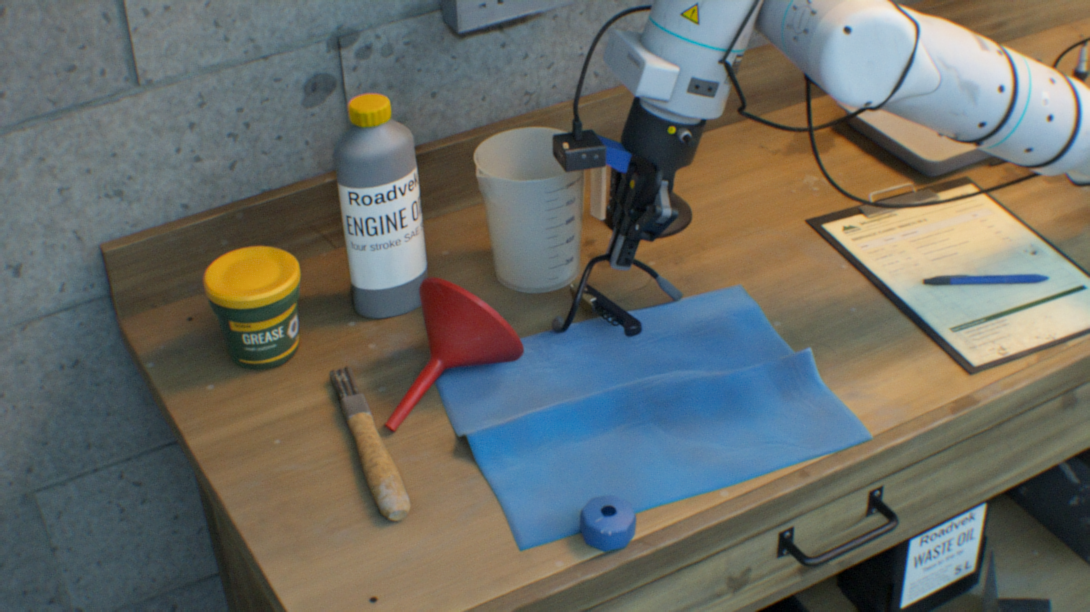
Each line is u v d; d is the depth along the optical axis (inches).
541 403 59.80
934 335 62.09
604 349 62.52
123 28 60.85
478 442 57.25
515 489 55.85
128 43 61.29
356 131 60.72
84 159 62.54
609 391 58.87
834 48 53.24
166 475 72.55
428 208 70.96
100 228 64.49
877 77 54.22
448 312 58.87
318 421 59.59
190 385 61.81
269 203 66.66
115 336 67.46
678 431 58.06
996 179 72.21
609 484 55.84
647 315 64.30
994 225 68.56
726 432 57.89
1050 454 65.76
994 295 64.09
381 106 60.23
